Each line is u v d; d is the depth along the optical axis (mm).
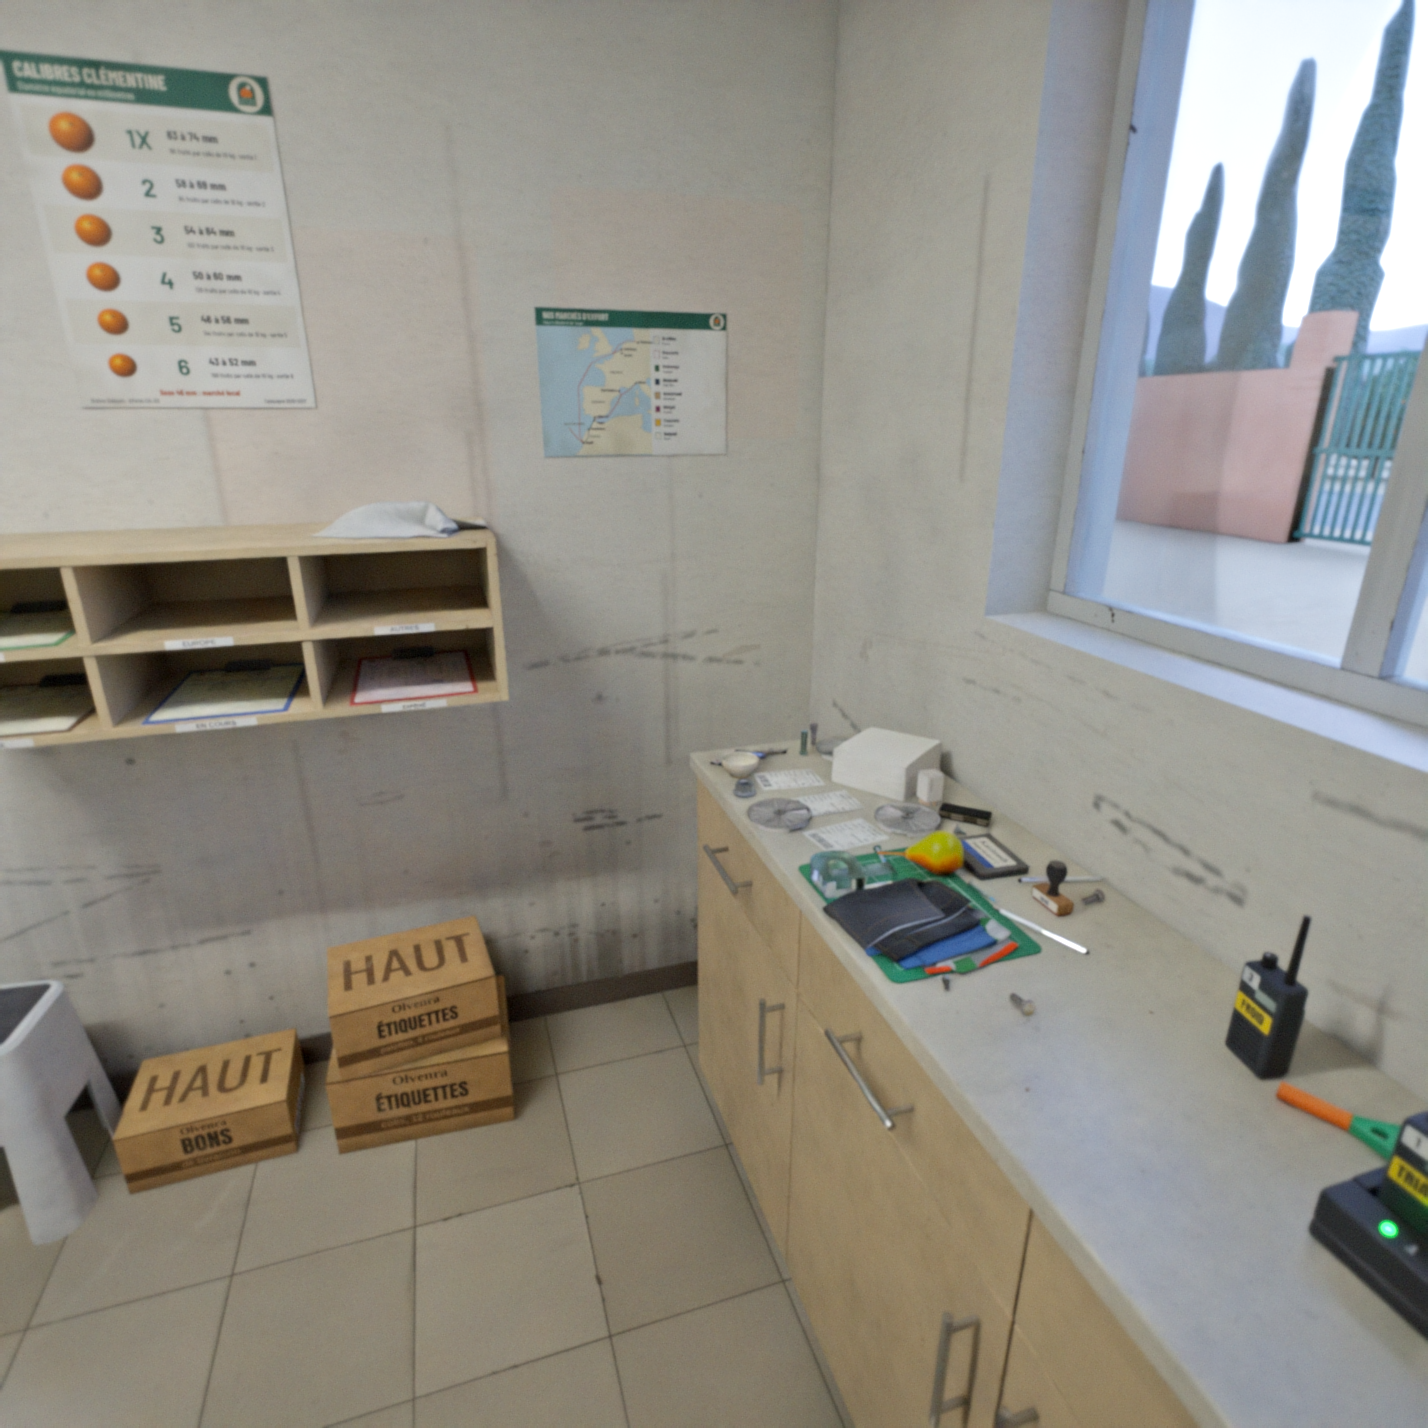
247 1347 1467
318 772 1896
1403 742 896
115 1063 1968
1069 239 1296
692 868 2282
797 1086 1351
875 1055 1064
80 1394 1397
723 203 1775
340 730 1882
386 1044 1802
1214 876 1071
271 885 1946
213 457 1642
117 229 1486
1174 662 1191
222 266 1548
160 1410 1374
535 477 1836
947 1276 946
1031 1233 785
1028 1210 786
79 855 1799
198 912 1915
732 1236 1663
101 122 1434
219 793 1846
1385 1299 648
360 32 1503
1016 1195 802
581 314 1757
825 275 1886
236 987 1999
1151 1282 667
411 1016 1806
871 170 1668
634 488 1908
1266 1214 723
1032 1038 929
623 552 1948
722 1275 1588
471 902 2114
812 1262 1370
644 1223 1691
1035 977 1031
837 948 1115
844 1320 1262
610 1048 2161
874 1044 1064
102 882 1831
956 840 1240
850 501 1896
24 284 1474
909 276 1580
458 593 1770
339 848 1967
